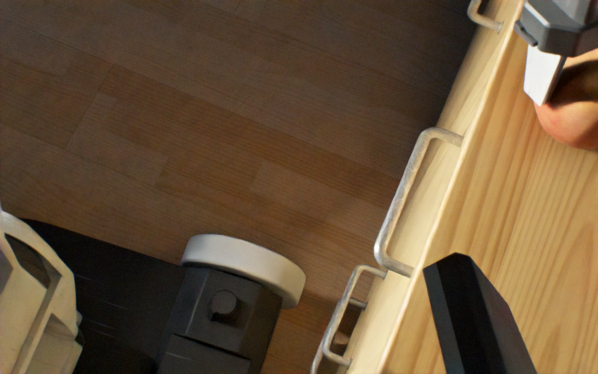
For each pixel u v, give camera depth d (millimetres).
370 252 1540
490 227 645
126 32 1666
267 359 1460
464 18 1730
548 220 650
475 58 1205
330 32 1697
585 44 564
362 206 1571
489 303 154
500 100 684
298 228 1547
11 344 802
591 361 613
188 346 1268
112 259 1330
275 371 1454
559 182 662
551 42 565
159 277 1325
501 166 663
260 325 1283
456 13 1733
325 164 1595
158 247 1517
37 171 1552
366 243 1546
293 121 1622
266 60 1665
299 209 1560
